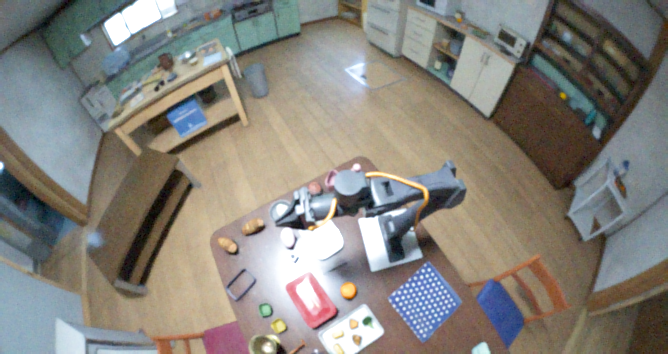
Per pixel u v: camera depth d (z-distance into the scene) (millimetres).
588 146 1078
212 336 894
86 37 1647
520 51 1483
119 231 1264
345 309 735
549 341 881
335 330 692
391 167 1963
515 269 801
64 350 381
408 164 1970
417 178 504
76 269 1445
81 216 1698
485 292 915
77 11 1186
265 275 820
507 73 1643
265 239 902
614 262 760
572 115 1163
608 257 906
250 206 1837
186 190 1968
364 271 808
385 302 736
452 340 616
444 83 2626
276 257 859
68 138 1734
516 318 782
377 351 638
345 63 2999
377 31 2965
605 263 913
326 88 2662
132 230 1269
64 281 1328
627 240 672
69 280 1351
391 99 2490
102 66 2287
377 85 2657
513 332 743
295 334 692
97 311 1230
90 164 2197
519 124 1884
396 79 2729
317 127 2287
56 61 1376
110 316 1232
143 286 1429
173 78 1579
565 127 1306
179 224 1770
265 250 876
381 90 2594
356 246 865
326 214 483
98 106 2398
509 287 1260
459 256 1475
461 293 712
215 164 2116
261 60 3253
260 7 2929
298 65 3043
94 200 1985
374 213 476
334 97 2550
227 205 1854
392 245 832
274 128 2324
